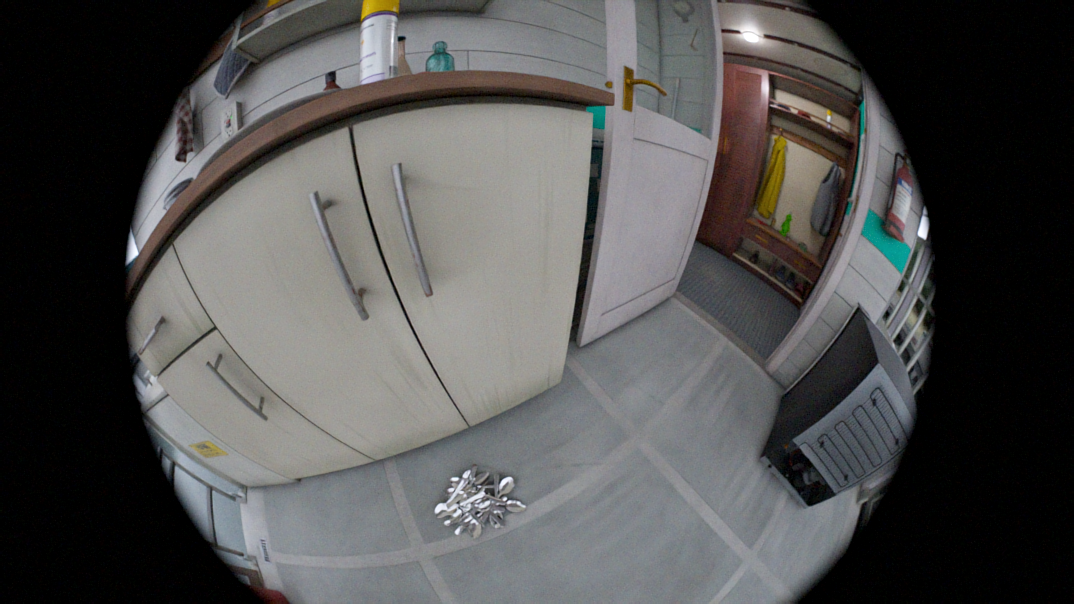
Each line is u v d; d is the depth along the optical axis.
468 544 0.384
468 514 0.463
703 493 0.431
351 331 0.280
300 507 0.294
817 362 0.423
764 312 1.099
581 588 0.264
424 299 0.326
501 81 0.178
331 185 0.174
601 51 0.549
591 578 0.289
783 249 1.127
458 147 0.232
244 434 0.181
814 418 0.261
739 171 1.263
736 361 0.836
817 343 0.467
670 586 0.197
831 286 0.374
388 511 0.421
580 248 0.440
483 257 0.342
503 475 0.574
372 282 0.266
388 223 0.239
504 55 0.460
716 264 1.603
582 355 0.948
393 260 0.268
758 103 0.759
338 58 0.229
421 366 0.394
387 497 0.459
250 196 0.108
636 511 0.446
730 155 1.267
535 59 0.505
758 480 0.378
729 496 0.384
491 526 0.439
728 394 0.711
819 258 0.895
